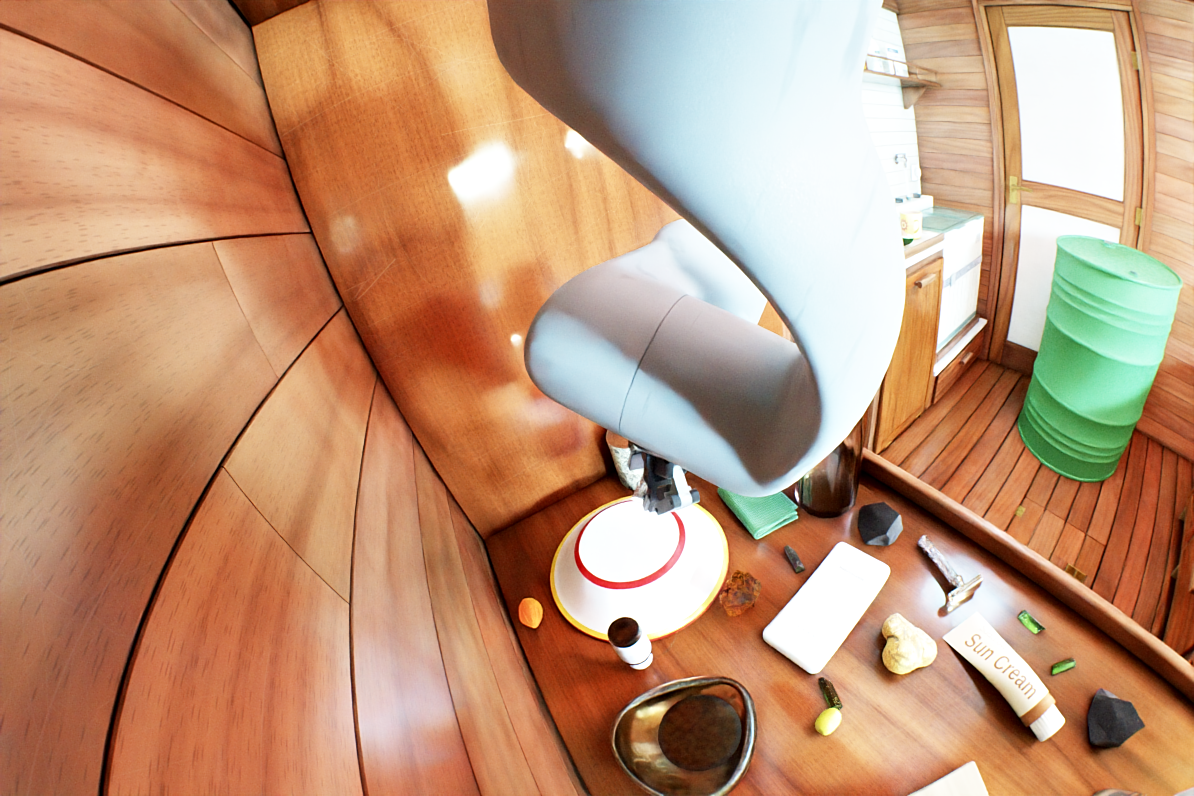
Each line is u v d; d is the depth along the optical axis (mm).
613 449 556
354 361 349
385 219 363
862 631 326
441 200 383
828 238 69
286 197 274
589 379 171
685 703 317
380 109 311
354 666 126
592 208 462
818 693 292
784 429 134
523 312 476
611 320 166
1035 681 184
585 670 374
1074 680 174
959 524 363
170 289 97
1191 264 524
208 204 134
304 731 77
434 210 384
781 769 244
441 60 315
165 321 91
